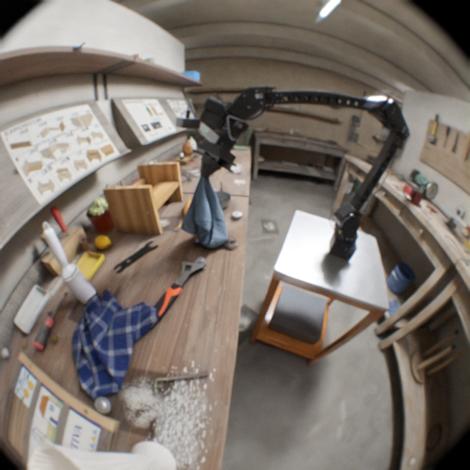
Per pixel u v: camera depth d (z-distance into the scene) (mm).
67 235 500
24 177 261
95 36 280
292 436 589
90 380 245
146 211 555
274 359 977
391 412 512
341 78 1994
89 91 455
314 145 2503
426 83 702
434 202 907
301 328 891
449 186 688
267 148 3283
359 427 524
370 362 855
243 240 600
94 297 394
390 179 1116
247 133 2642
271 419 689
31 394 146
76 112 416
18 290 312
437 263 556
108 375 264
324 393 767
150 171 707
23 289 334
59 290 407
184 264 493
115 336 320
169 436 193
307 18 727
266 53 1909
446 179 710
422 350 636
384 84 1651
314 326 894
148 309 373
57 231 509
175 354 324
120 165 849
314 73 2082
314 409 700
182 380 283
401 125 272
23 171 256
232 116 341
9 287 284
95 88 475
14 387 127
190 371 299
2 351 178
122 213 571
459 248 437
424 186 842
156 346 333
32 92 201
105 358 269
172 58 985
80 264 486
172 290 425
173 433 199
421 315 611
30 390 153
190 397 259
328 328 1110
